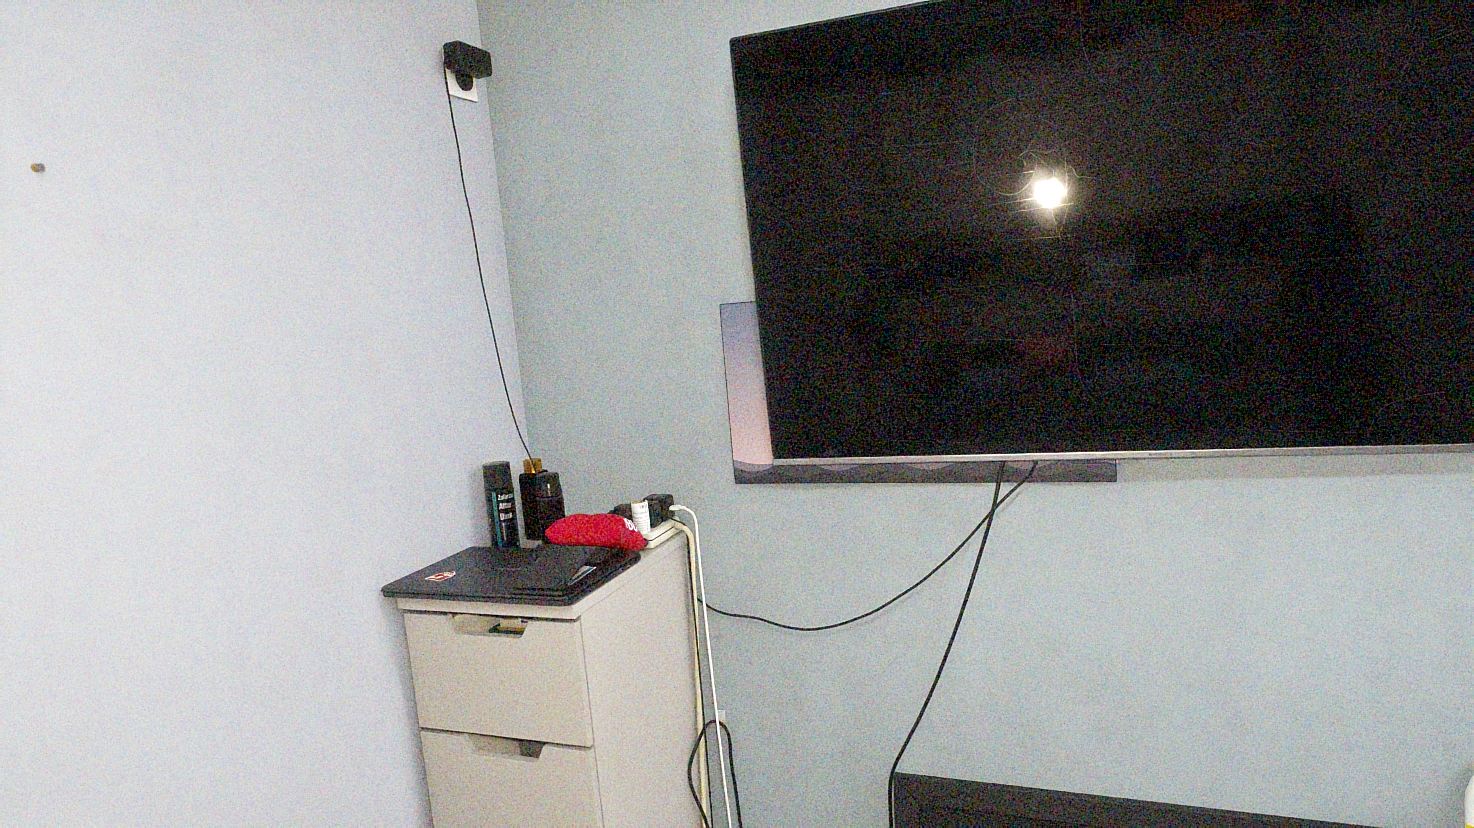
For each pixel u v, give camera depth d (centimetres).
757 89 139.7
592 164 169.2
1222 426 129.7
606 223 170.0
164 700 110.3
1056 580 150.4
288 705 127.3
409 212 153.5
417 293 154.8
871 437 146.8
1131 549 145.4
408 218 153.3
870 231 139.2
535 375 181.0
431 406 157.2
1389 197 117.0
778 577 168.7
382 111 148.3
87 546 102.4
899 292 140.0
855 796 170.0
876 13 131.7
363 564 141.3
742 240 160.9
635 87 163.7
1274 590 138.8
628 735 148.1
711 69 158.0
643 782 152.5
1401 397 121.8
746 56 139.1
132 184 108.6
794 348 147.5
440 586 141.4
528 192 175.0
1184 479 140.9
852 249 140.7
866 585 162.6
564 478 182.4
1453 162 114.1
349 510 139.0
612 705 143.5
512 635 139.8
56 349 100.0
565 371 178.3
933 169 134.2
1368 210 118.1
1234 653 142.2
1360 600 134.8
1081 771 153.9
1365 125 116.1
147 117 110.7
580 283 174.1
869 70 133.8
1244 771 144.4
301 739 129.2
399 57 152.5
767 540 168.3
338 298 138.2
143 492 108.7
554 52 168.4
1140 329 130.2
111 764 104.2
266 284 126.1
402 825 147.4
